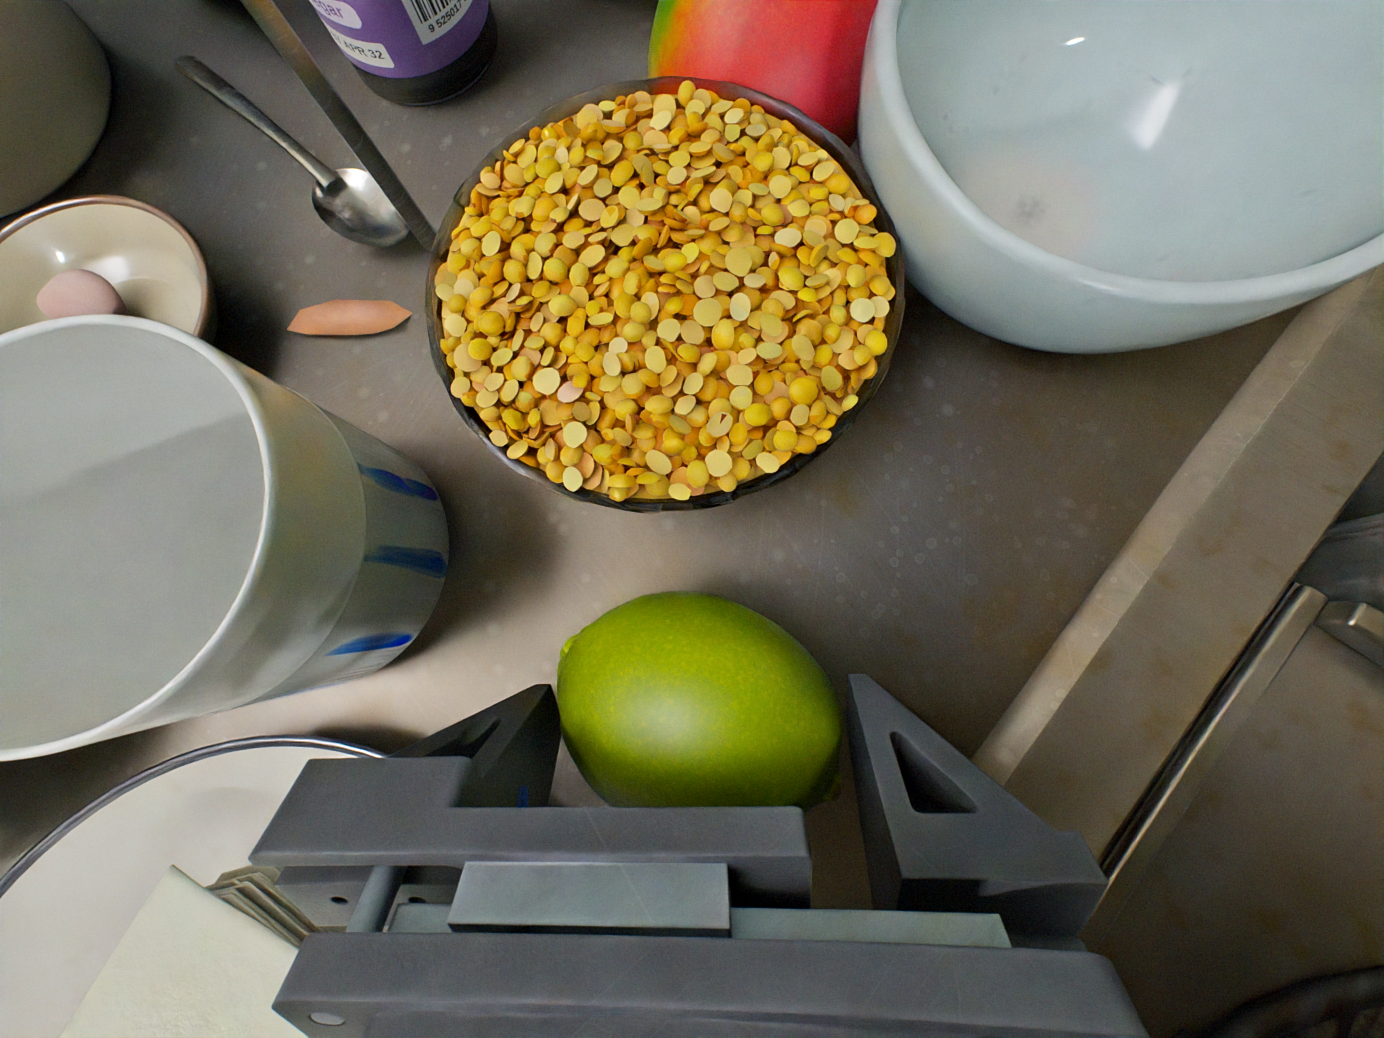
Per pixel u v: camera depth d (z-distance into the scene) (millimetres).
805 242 140
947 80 181
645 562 187
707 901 81
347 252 216
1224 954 180
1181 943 181
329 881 97
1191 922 181
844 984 70
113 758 185
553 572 188
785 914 84
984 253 126
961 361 195
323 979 77
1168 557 175
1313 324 189
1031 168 191
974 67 182
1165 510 181
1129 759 165
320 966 79
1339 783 187
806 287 141
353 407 204
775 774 118
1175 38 172
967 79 183
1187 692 167
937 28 168
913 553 183
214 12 242
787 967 72
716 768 116
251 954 144
